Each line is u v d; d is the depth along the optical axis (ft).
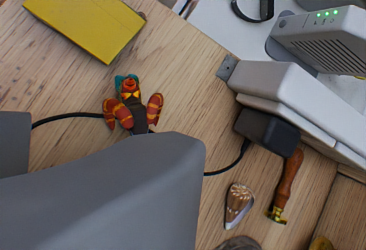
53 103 0.827
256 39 1.765
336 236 1.228
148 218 0.233
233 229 1.112
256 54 1.762
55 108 0.829
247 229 1.144
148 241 0.237
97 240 0.188
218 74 1.085
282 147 0.911
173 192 0.267
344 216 1.252
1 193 0.198
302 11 1.963
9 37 0.780
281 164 1.239
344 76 2.160
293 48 1.764
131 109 0.708
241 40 1.710
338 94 2.122
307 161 1.315
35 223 0.176
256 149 1.176
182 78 1.024
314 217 1.328
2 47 0.772
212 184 1.072
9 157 0.385
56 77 0.832
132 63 0.939
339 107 0.943
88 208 0.194
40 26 0.816
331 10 1.404
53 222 0.178
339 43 1.417
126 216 0.208
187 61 1.035
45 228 0.173
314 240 1.181
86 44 0.788
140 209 0.221
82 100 0.864
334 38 1.392
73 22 0.773
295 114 0.888
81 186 0.217
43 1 0.740
